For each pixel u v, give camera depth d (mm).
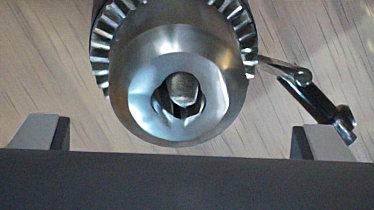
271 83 260
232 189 53
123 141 266
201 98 195
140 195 52
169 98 196
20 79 255
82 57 253
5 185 52
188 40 192
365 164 61
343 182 55
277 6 249
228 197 52
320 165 59
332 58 257
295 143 159
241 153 270
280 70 205
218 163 58
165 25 194
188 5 204
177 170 56
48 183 53
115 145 266
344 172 57
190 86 191
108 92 200
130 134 265
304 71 187
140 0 210
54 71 254
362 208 52
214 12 208
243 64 199
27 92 257
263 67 233
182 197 52
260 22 251
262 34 253
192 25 194
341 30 253
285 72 198
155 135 200
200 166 57
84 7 246
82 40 250
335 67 259
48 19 247
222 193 53
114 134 265
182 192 53
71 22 248
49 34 249
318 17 251
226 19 212
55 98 258
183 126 193
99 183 53
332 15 251
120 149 267
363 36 255
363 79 261
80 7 246
